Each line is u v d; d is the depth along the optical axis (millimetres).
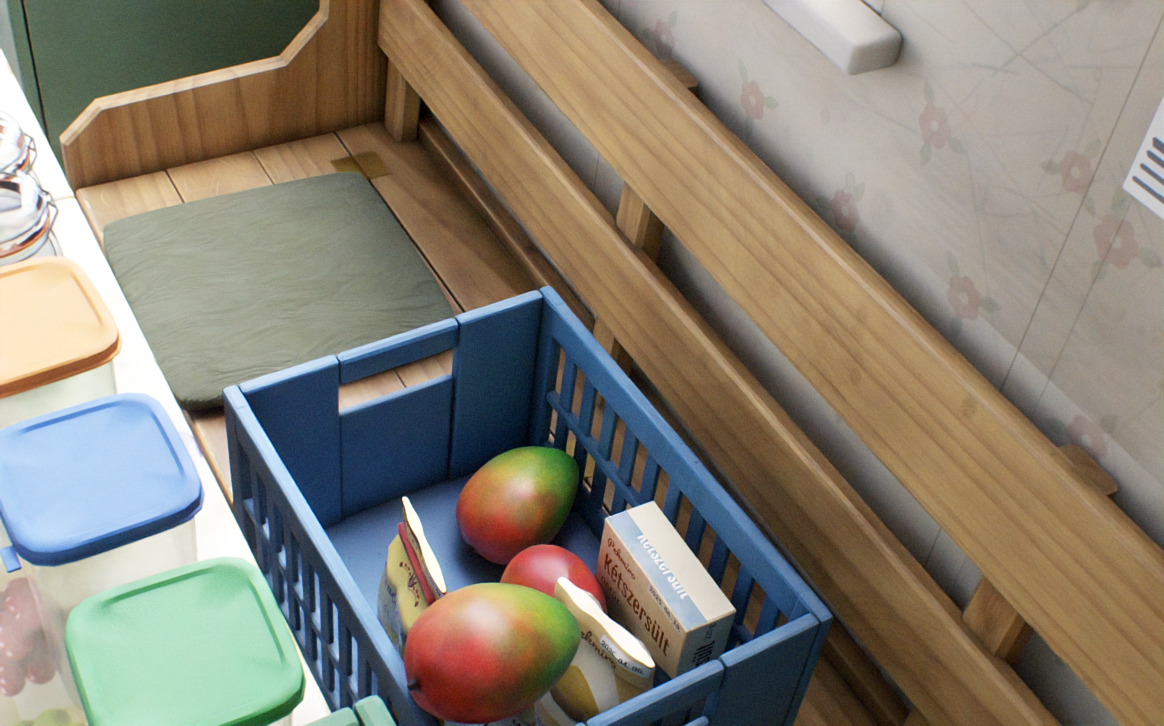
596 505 1296
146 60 1906
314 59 1682
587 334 1214
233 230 1550
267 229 1556
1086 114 869
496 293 1575
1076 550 914
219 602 705
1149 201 844
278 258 1522
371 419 1234
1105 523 888
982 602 1022
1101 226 884
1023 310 964
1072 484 907
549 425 1342
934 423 1003
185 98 1629
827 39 993
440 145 1731
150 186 1649
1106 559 893
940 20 956
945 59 962
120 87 1913
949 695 1062
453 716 889
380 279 1519
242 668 680
